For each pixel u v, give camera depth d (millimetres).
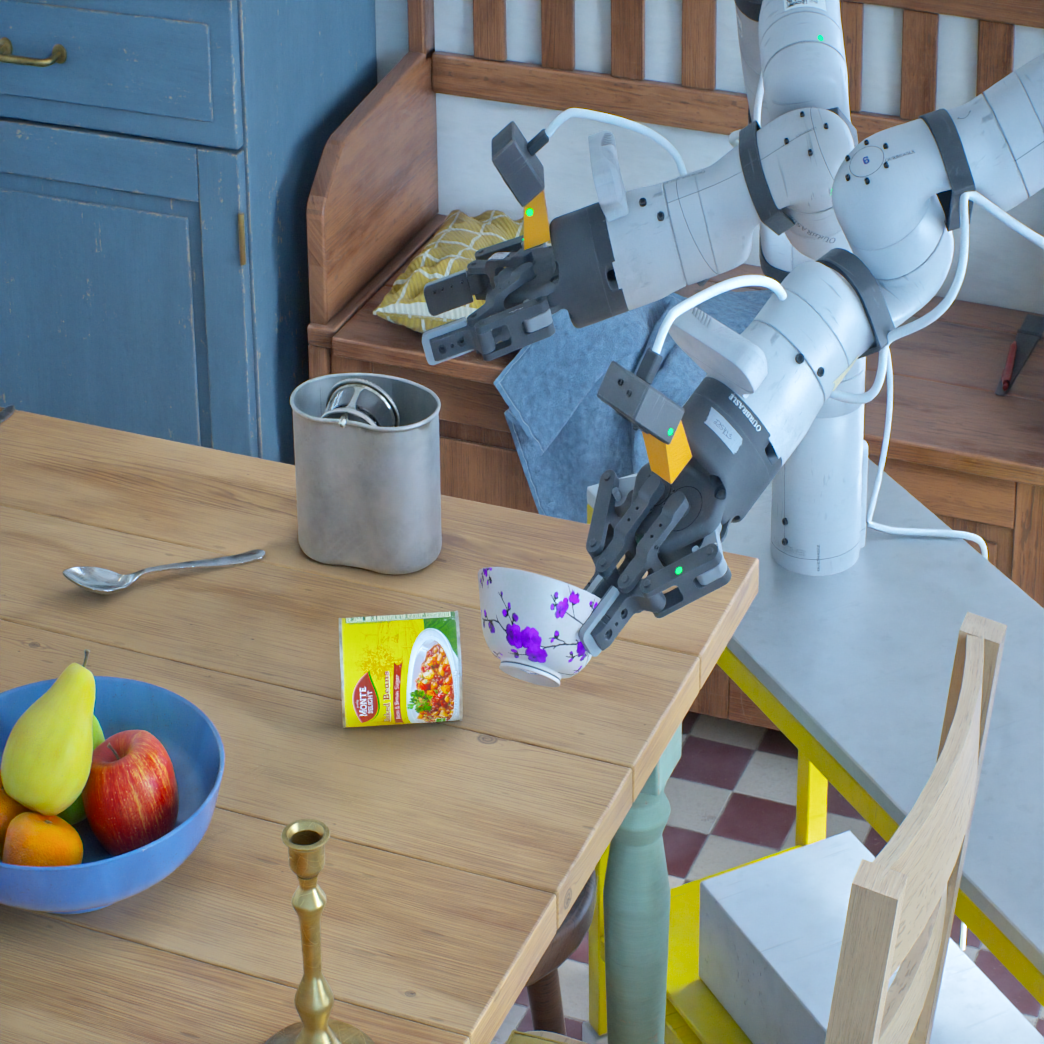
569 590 1874
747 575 2530
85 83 3732
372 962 2057
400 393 2568
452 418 3750
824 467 2720
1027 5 3616
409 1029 1990
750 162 2139
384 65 4055
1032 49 3661
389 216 3928
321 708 2352
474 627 2460
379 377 2571
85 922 2101
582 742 2302
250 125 3697
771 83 2199
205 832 2118
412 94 3949
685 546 1887
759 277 1898
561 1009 2852
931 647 2644
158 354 3846
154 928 2094
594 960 3121
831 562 2759
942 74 3724
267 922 2100
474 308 3677
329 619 2475
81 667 2118
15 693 2223
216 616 2482
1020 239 3761
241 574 2545
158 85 3688
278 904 2119
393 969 2050
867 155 1928
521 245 2244
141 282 3816
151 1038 1983
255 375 3817
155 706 2225
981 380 3607
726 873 2970
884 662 2623
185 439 3877
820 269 1921
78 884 2027
